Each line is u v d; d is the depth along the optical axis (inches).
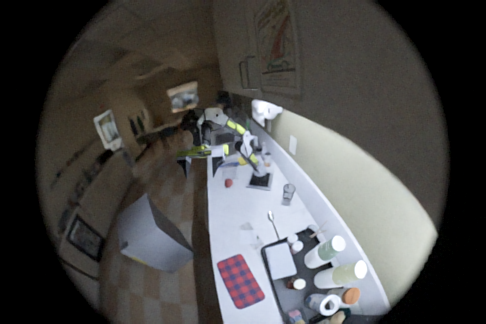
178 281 35.02
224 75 41.06
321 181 21.40
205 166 108.36
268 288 14.06
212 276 38.97
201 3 21.96
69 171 28.82
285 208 28.14
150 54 57.04
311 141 22.38
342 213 15.85
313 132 21.07
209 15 33.90
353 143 3.77
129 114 123.87
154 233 27.65
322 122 5.40
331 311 4.81
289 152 32.85
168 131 135.46
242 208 29.87
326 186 20.01
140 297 21.29
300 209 27.08
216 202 32.16
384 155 2.35
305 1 1.99
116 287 18.73
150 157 140.48
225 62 31.31
